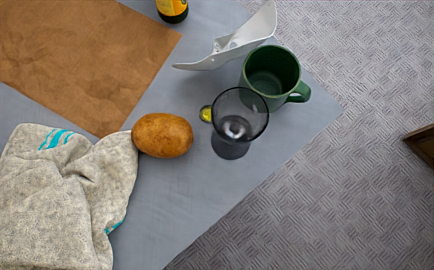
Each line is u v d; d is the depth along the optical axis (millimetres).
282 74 480
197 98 499
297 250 1155
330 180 1219
